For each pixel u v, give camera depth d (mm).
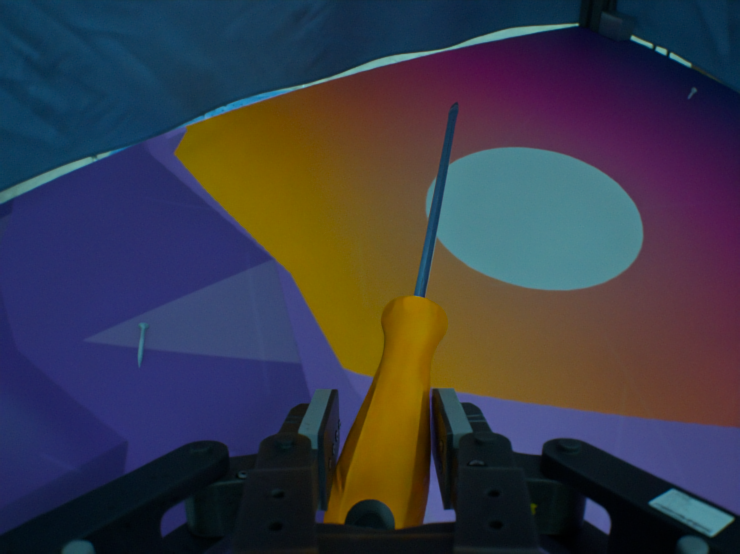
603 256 301
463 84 490
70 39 358
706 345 245
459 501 69
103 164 434
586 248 307
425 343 153
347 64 528
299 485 74
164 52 414
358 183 372
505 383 242
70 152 437
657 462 202
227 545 93
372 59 549
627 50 565
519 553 52
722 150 388
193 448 93
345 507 115
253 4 434
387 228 333
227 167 405
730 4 446
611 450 210
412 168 382
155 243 340
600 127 417
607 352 249
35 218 381
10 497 204
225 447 98
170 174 406
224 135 447
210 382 254
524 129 418
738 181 353
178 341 275
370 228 334
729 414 213
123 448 226
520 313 273
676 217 324
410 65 535
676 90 478
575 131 413
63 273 325
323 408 125
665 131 411
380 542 67
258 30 456
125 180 407
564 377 241
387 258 312
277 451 97
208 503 90
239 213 357
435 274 299
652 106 448
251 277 308
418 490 121
